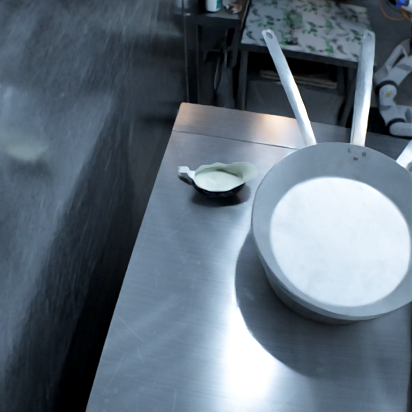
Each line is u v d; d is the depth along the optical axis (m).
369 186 0.748
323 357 0.662
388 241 0.686
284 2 2.397
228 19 1.323
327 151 0.738
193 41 1.379
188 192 0.849
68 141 0.622
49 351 0.646
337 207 0.725
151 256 0.770
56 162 0.595
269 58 2.553
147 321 0.701
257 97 2.582
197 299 0.724
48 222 0.598
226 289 0.734
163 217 0.816
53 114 0.560
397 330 0.683
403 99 3.233
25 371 0.564
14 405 0.532
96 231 0.803
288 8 2.357
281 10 2.341
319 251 0.680
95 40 0.643
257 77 2.505
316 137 0.928
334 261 0.669
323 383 0.637
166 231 0.799
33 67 0.483
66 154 0.623
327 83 2.401
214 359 0.665
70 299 0.716
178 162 0.891
